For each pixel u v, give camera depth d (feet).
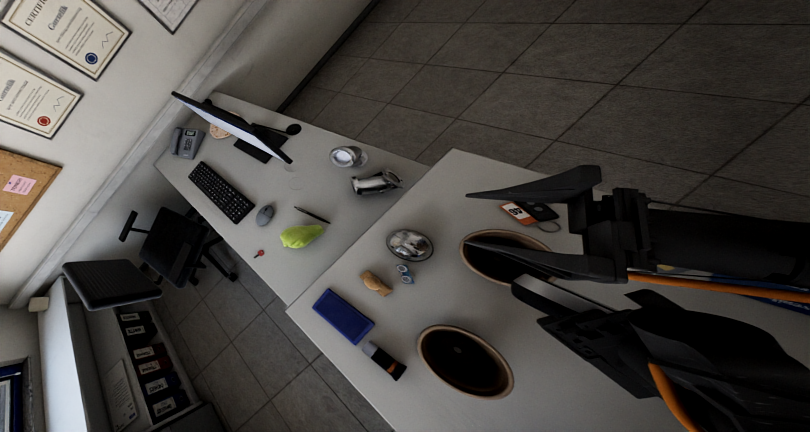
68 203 5.191
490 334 1.622
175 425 4.253
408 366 1.785
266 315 5.099
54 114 4.099
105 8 3.694
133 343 5.950
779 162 2.620
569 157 3.491
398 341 1.863
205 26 4.564
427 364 1.539
